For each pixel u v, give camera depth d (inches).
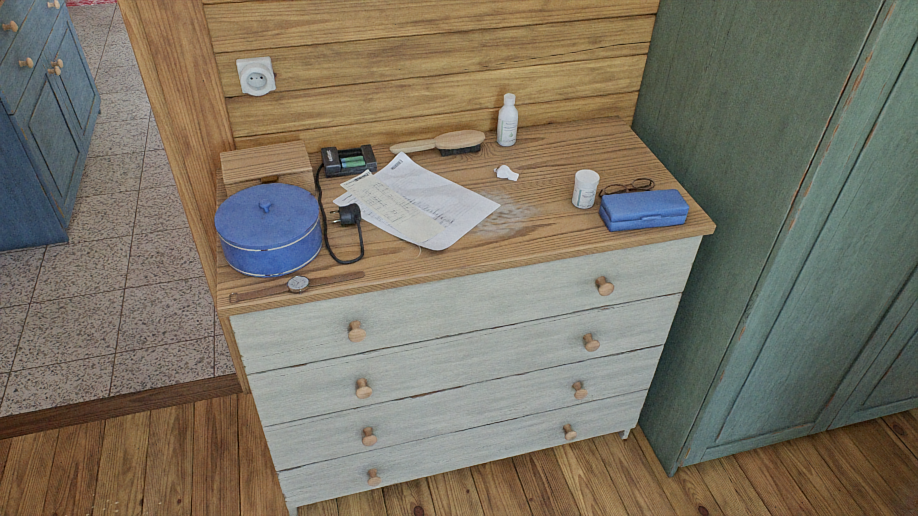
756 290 52.15
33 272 93.08
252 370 50.35
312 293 46.22
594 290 55.02
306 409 55.15
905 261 54.50
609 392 66.19
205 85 52.27
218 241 50.02
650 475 71.80
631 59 62.14
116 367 80.98
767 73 47.04
